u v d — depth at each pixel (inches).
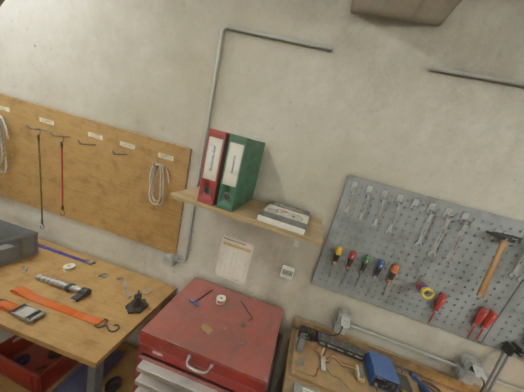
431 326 45.83
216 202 37.42
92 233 57.90
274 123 42.71
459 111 36.61
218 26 40.74
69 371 54.77
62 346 37.61
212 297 48.75
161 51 43.79
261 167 45.19
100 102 48.88
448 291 43.02
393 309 46.03
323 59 38.65
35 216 60.20
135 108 47.61
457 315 43.74
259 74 41.22
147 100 46.67
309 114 41.12
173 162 48.18
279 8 38.23
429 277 43.11
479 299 42.26
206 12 40.62
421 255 42.45
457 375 45.59
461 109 36.50
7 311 40.81
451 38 34.76
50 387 51.12
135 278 56.01
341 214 43.65
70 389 49.74
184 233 52.43
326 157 42.28
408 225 41.66
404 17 34.62
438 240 39.89
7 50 50.35
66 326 40.82
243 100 42.86
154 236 53.66
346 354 46.87
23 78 51.18
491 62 34.52
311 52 38.76
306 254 47.60
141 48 44.43
